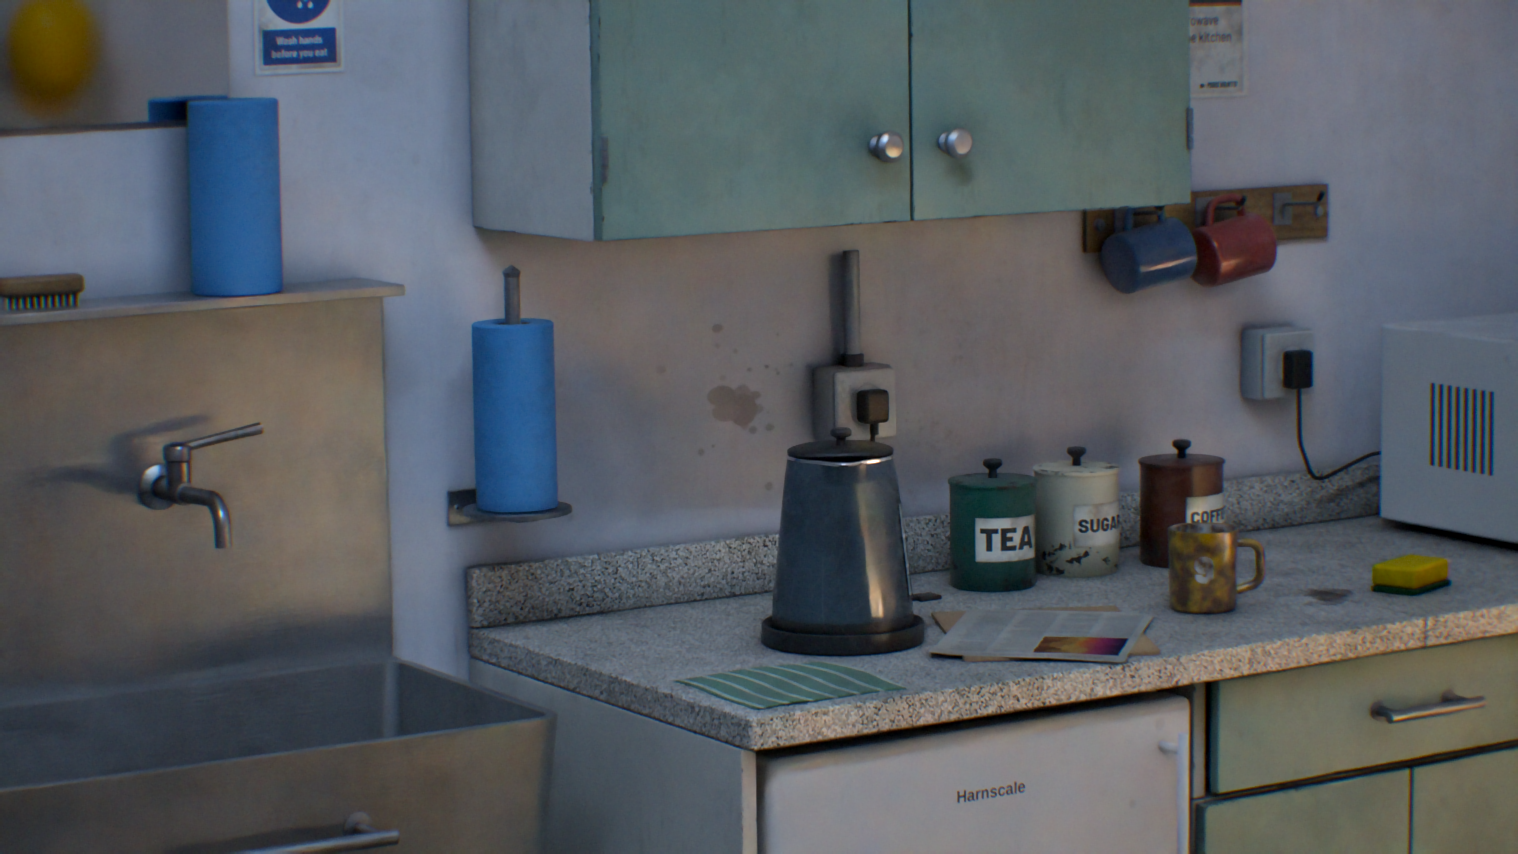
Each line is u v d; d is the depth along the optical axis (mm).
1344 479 5009
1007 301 4708
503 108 4210
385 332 4256
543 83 4127
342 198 4209
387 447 4273
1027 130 4328
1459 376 4784
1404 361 4873
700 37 4084
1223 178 4870
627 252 4412
